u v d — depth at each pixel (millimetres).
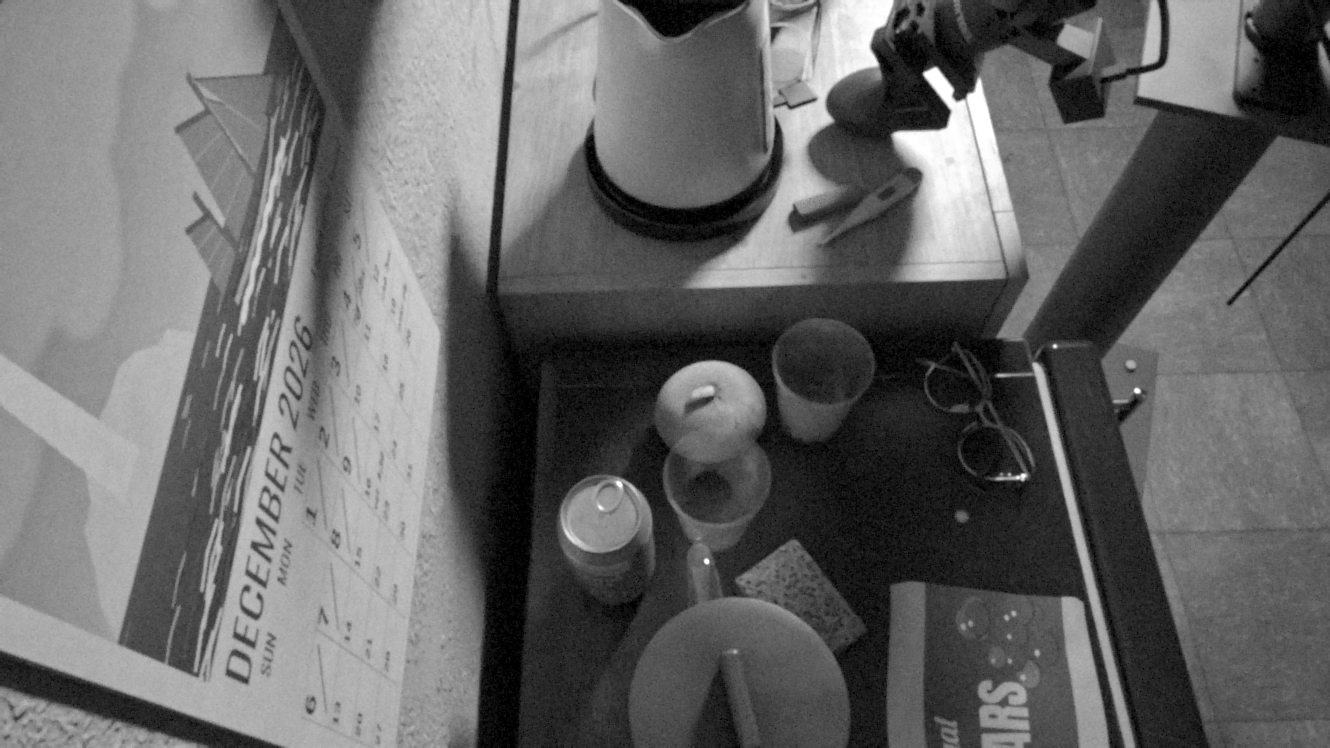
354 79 489
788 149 863
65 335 244
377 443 495
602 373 824
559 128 882
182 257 303
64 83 246
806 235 816
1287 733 1449
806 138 869
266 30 372
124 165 272
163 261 292
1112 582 730
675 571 737
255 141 359
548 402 811
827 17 945
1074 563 733
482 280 805
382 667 492
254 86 360
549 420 803
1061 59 730
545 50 932
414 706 564
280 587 370
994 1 650
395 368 531
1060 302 1304
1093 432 790
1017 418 793
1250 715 1463
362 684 461
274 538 366
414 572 572
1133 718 687
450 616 658
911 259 801
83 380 250
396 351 534
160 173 291
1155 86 889
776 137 845
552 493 771
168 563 289
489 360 825
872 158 856
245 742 346
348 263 459
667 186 771
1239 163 990
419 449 576
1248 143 962
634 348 879
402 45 580
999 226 818
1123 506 758
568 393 815
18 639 223
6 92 224
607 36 692
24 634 225
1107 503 760
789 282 793
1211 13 934
